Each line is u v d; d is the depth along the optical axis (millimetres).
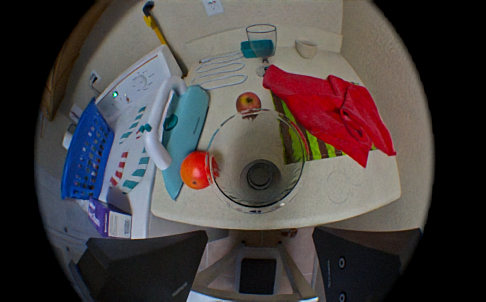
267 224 244
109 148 466
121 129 510
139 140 425
